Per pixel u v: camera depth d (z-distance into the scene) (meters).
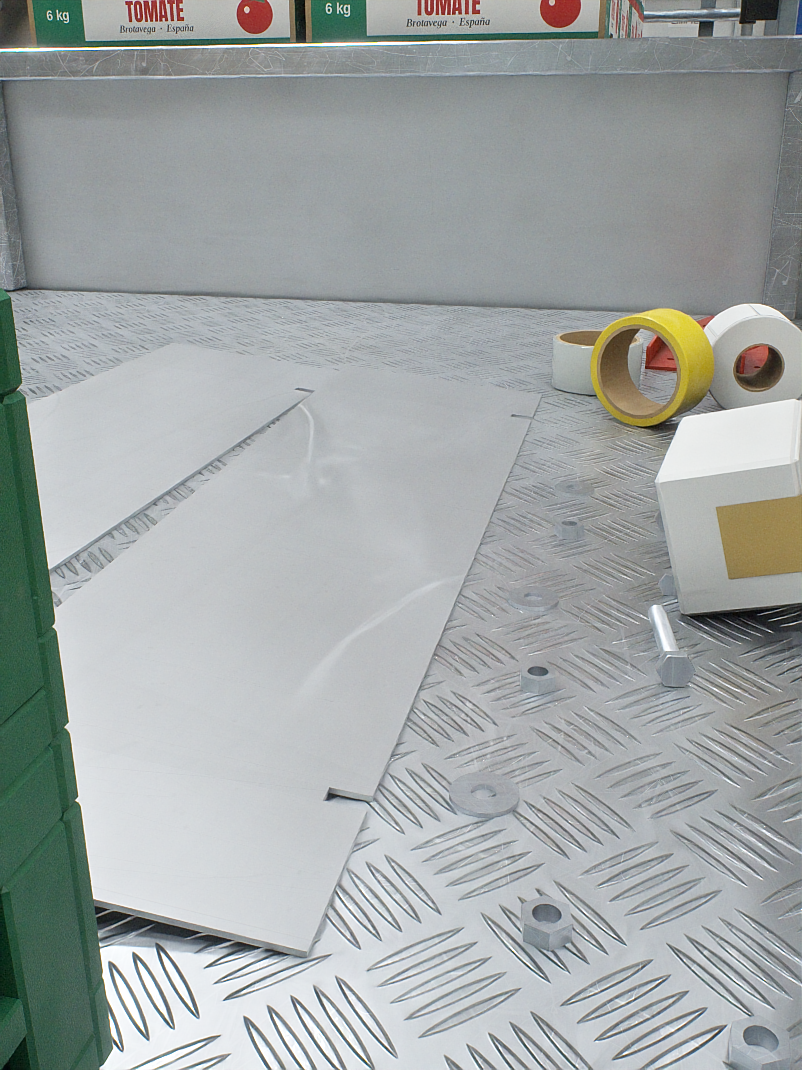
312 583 0.644
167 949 0.384
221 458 0.905
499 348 1.291
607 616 0.627
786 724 0.519
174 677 0.534
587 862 0.426
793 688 0.550
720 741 0.505
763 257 1.447
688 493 0.597
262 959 0.379
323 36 1.490
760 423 0.650
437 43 1.410
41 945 0.289
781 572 0.595
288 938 0.384
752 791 0.469
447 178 1.508
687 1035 0.348
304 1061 0.339
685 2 9.157
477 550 0.718
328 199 1.558
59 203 1.659
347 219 1.562
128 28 1.549
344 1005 0.360
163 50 1.497
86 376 1.173
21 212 1.680
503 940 0.387
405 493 0.794
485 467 0.863
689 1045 0.344
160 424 0.961
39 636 0.277
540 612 0.632
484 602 0.645
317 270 1.600
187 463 0.879
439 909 0.402
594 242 1.492
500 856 0.430
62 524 0.750
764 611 0.632
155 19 1.536
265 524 0.718
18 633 0.266
